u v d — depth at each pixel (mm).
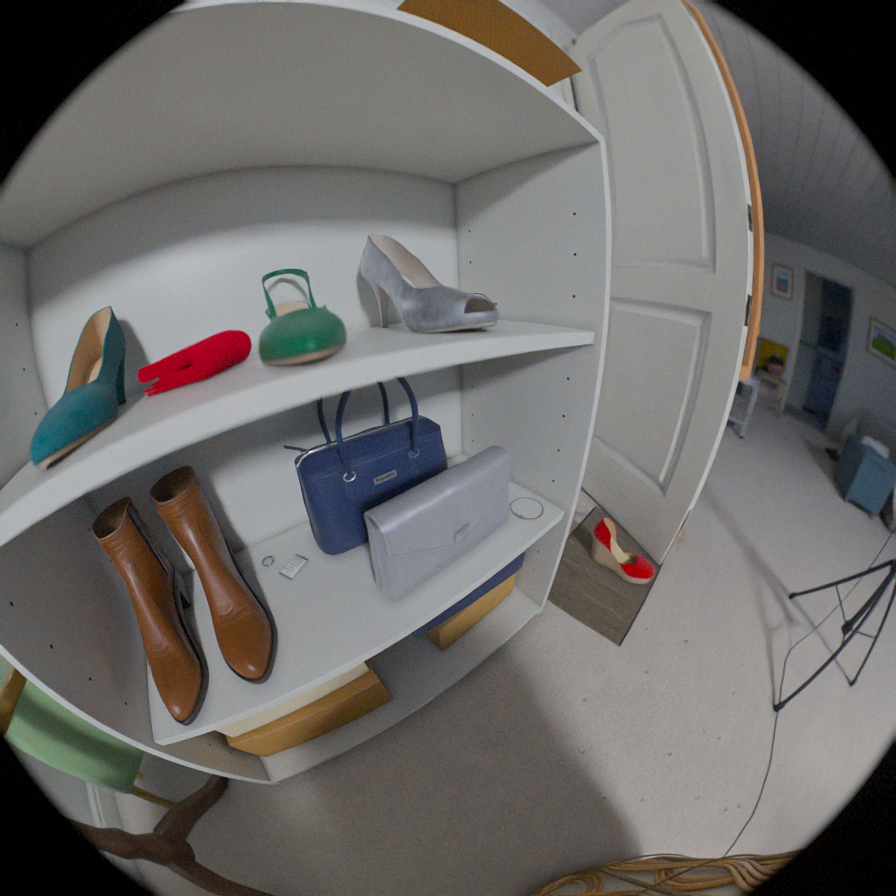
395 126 209
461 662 558
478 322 268
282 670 265
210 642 274
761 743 189
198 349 182
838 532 592
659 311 634
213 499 382
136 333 221
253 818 190
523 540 464
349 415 501
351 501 423
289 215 294
